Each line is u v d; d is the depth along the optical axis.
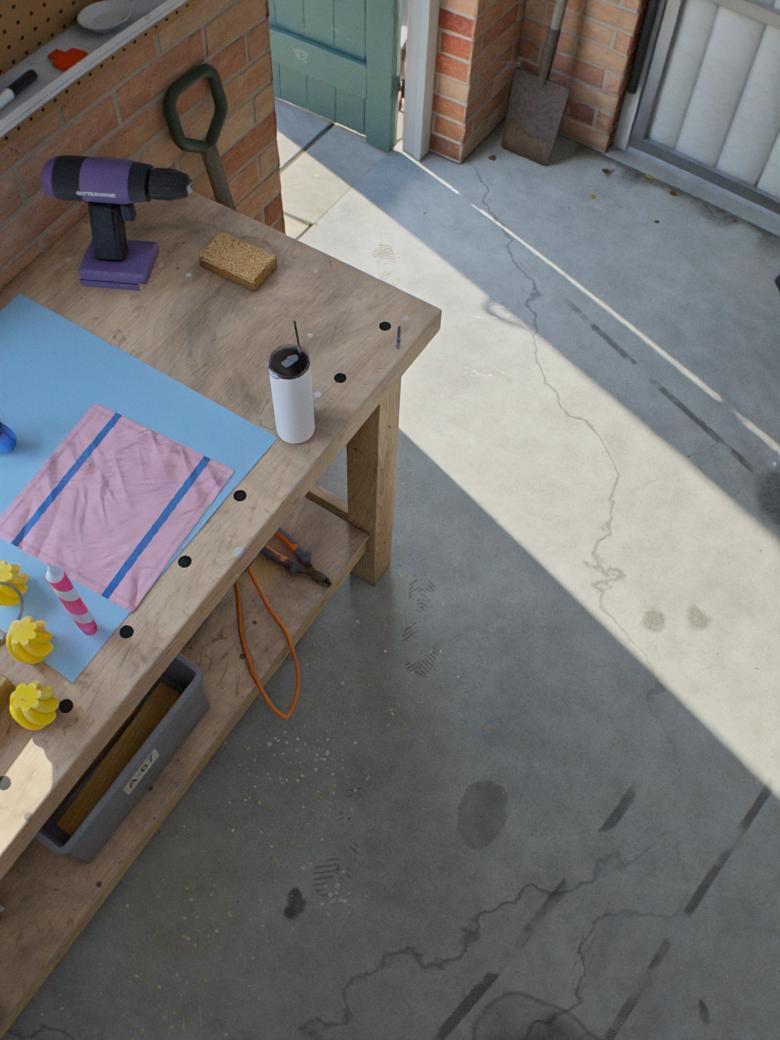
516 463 2.360
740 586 2.207
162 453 1.306
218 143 1.766
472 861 1.892
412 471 2.341
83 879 1.620
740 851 1.904
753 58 2.479
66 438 1.316
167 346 1.402
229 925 1.817
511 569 2.217
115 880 1.680
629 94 2.781
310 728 2.022
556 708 2.055
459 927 1.826
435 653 2.112
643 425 2.426
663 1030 1.727
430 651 2.112
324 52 2.718
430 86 2.683
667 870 1.885
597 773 1.985
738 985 1.768
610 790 1.967
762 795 1.963
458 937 1.817
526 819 1.936
